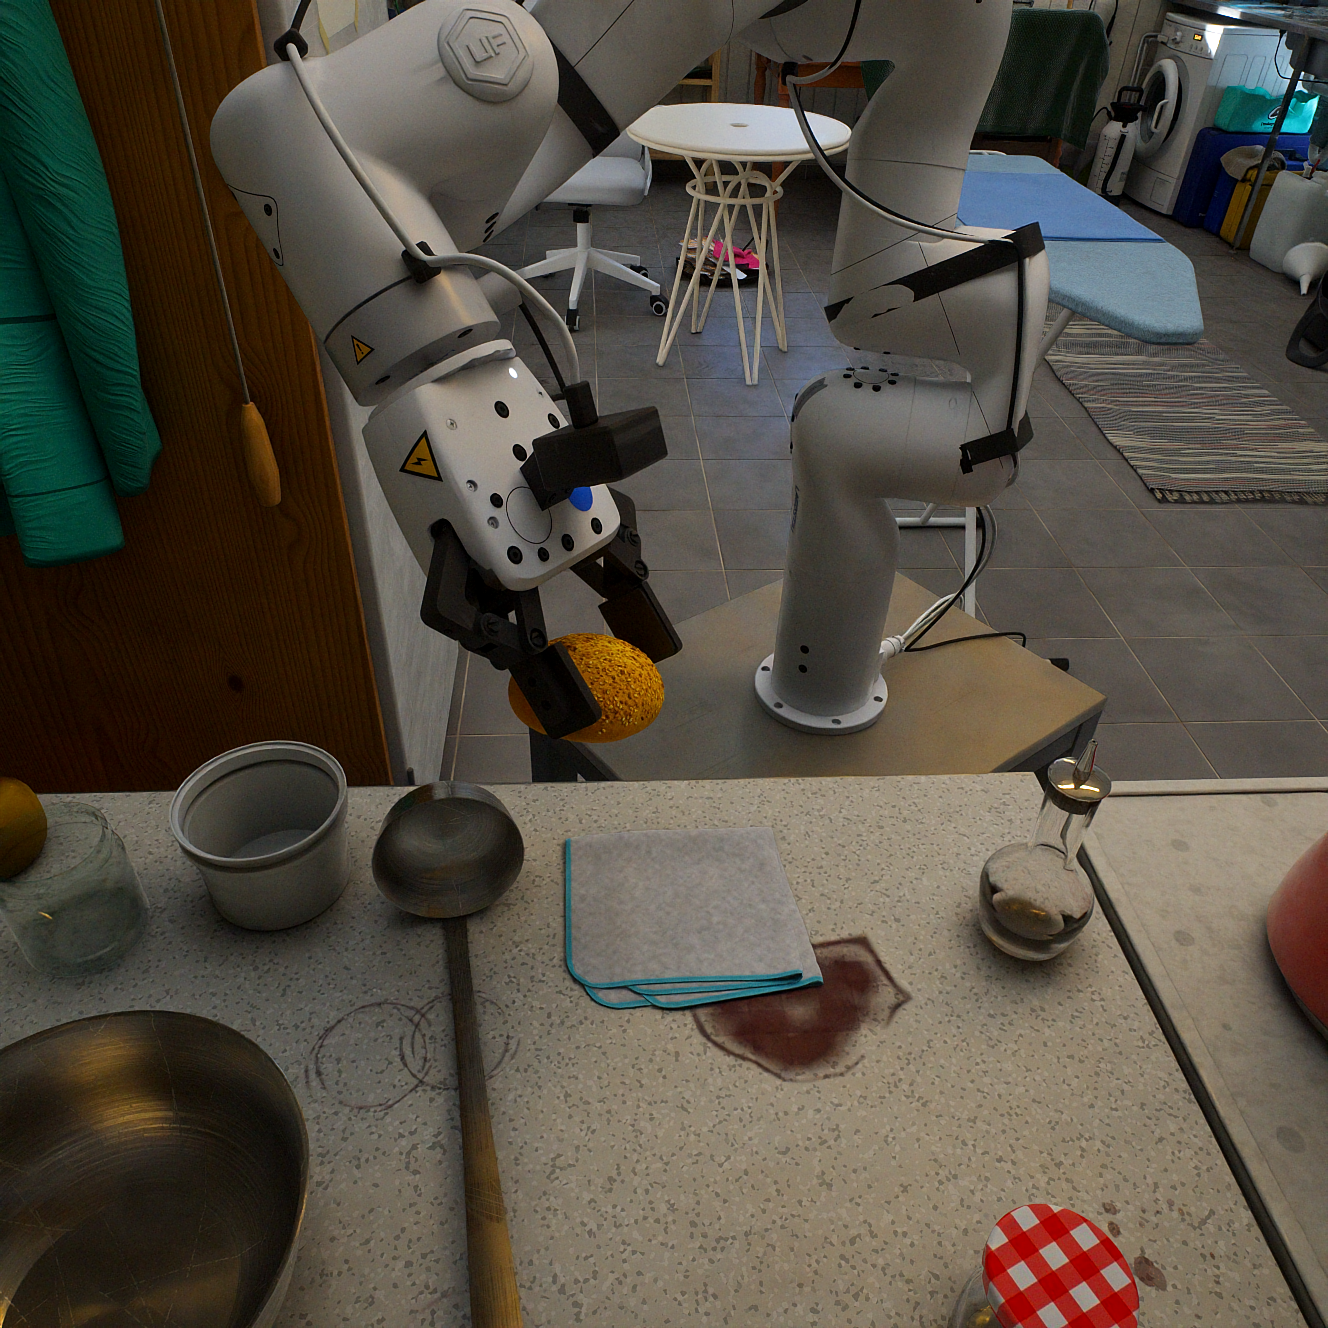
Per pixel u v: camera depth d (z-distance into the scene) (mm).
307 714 1401
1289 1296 461
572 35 558
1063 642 2391
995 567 2638
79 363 985
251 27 917
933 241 736
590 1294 453
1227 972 597
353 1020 554
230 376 1109
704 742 929
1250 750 2115
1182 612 2504
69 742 1404
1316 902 559
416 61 440
